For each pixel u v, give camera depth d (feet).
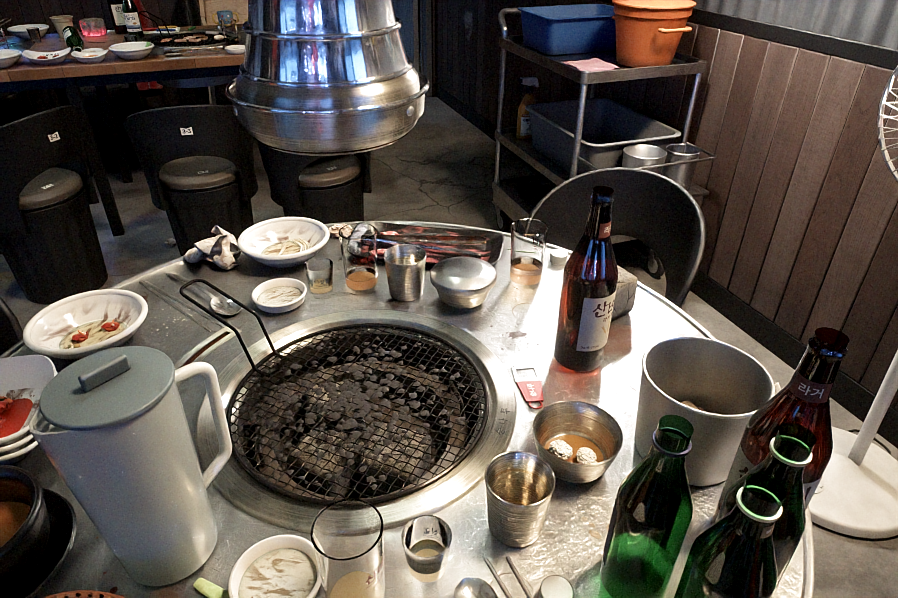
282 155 7.042
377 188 10.581
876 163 5.253
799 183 6.006
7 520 2.070
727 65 6.578
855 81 5.294
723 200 6.990
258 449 2.584
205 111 6.715
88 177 7.388
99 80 7.991
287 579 1.971
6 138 6.239
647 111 7.951
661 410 2.211
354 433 2.532
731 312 7.195
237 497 2.249
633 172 5.059
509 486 2.214
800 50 5.732
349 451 2.459
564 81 9.711
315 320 3.201
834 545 4.718
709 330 7.087
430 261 3.739
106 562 2.054
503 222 8.999
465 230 4.021
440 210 9.831
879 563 4.590
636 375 2.872
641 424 2.376
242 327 3.189
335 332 3.159
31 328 2.945
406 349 3.202
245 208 7.867
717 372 2.477
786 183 6.148
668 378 2.542
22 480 2.049
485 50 12.279
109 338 2.857
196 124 6.750
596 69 6.552
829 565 4.575
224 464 2.147
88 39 9.140
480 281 3.218
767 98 6.176
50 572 1.948
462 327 3.193
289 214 7.711
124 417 1.590
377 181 10.846
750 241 6.725
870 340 5.605
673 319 3.258
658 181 4.959
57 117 6.556
